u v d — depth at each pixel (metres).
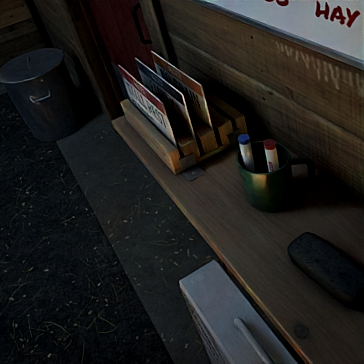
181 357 1.438
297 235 0.657
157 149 0.872
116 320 1.602
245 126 0.864
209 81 1.018
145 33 1.604
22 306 1.744
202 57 0.989
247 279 0.614
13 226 2.149
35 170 2.501
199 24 0.921
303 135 0.754
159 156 0.886
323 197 0.707
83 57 2.417
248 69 0.820
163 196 2.090
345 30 0.527
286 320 0.553
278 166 0.667
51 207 2.204
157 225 1.943
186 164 0.831
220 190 0.771
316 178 0.744
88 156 2.500
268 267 0.622
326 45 0.571
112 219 2.037
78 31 2.274
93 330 1.589
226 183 0.783
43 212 2.185
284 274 0.608
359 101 0.583
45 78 2.502
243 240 0.671
